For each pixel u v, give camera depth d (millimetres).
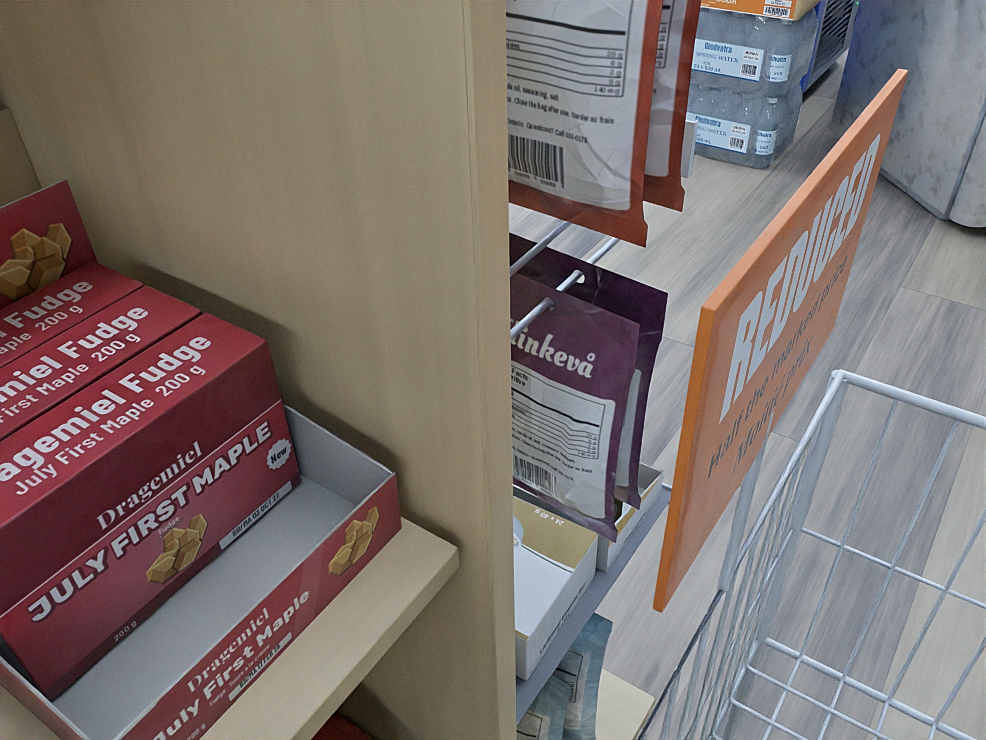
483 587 433
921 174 2164
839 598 1282
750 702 1155
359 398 402
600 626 823
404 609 383
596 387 484
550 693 780
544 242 448
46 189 410
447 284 321
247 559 405
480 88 266
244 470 399
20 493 310
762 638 728
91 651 356
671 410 1625
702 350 220
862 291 1923
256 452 402
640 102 370
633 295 483
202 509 384
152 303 405
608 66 361
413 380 368
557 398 504
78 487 321
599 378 480
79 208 460
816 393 1652
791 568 1328
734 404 272
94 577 343
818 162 2444
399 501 435
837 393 550
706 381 230
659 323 481
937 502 1425
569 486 537
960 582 1298
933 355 1734
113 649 368
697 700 1160
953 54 1991
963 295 1899
